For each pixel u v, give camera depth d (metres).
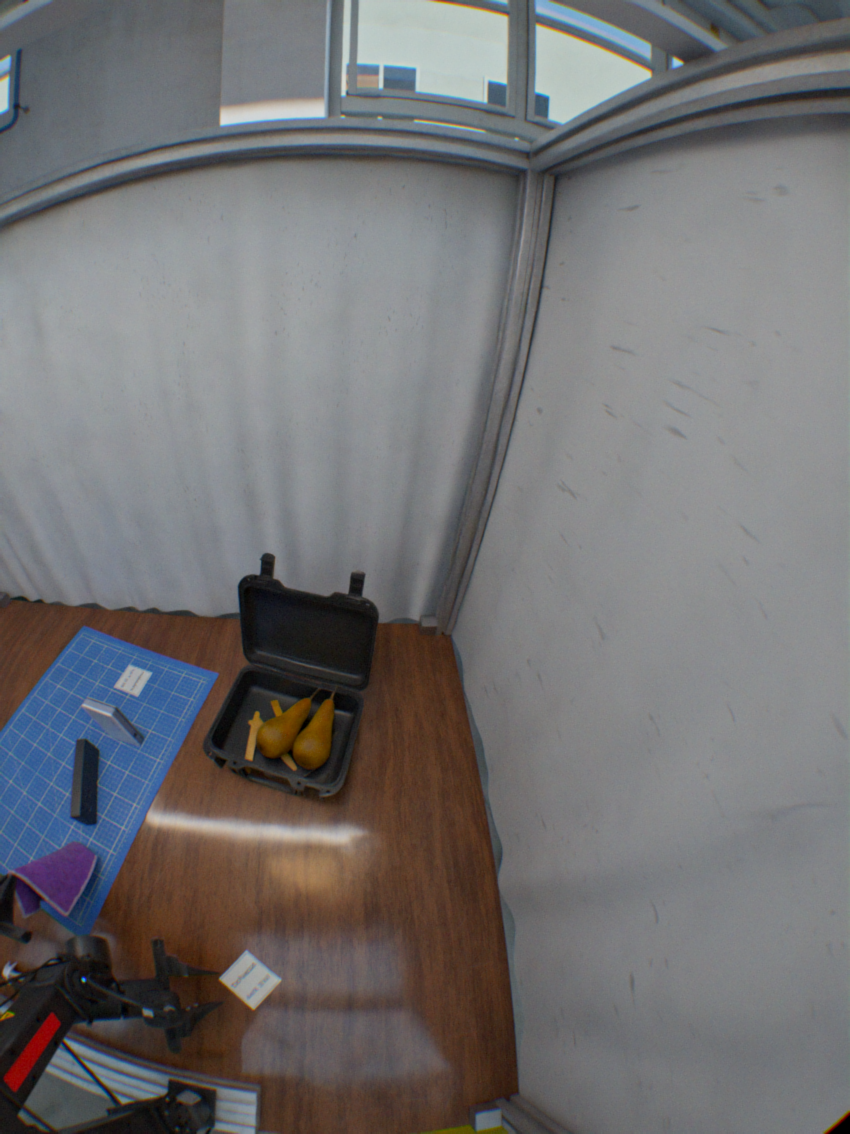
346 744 0.678
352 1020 0.304
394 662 0.842
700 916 0.139
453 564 0.774
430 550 0.802
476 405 0.596
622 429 0.320
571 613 0.425
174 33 0.464
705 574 0.218
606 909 0.244
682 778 0.208
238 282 0.478
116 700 0.717
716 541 0.208
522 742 0.515
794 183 0.071
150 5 0.362
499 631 0.626
